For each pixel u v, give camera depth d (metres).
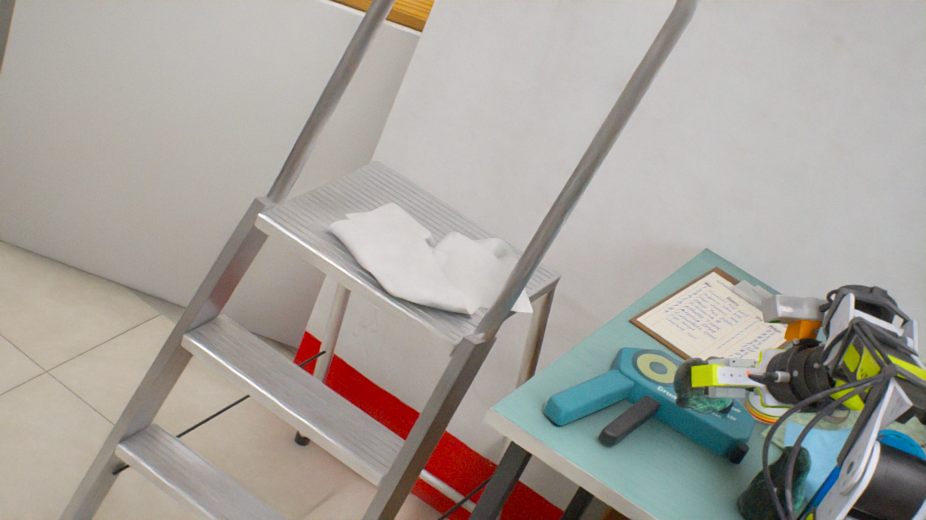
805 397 1.391
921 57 1.806
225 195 2.635
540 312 1.939
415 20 2.393
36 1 2.462
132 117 2.570
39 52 2.522
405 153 2.310
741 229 2.043
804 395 1.388
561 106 2.124
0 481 2.294
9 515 2.243
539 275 1.881
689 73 1.994
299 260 2.693
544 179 2.189
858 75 1.863
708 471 1.663
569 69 2.093
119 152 2.619
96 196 2.685
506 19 2.117
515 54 2.132
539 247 1.682
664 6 1.975
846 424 1.821
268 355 1.883
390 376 2.509
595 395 1.661
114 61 2.508
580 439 1.638
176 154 2.601
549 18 2.078
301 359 2.610
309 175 2.581
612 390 1.679
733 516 1.610
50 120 2.603
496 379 2.386
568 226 2.198
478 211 2.277
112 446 1.937
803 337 1.415
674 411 1.696
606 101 2.081
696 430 1.691
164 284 2.780
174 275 2.763
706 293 1.969
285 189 1.819
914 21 1.793
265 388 1.828
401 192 1.940
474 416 2.442
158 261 2.750
